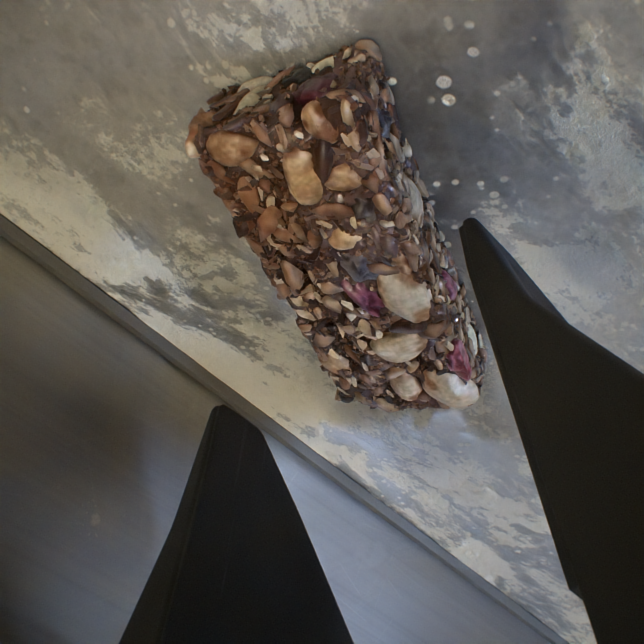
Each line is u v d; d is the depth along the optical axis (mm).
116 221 189
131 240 193
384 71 137
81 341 205
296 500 238
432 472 238
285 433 241
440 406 182
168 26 144
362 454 241
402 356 170
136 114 162
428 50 134
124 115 163
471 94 139
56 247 202
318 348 178
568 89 133
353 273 155
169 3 141
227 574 128
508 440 215
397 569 259
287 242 154
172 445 213
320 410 228
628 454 71
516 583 282
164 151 167
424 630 258
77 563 182
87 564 184
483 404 206
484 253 112
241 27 140
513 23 127
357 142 130
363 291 158
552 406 82
